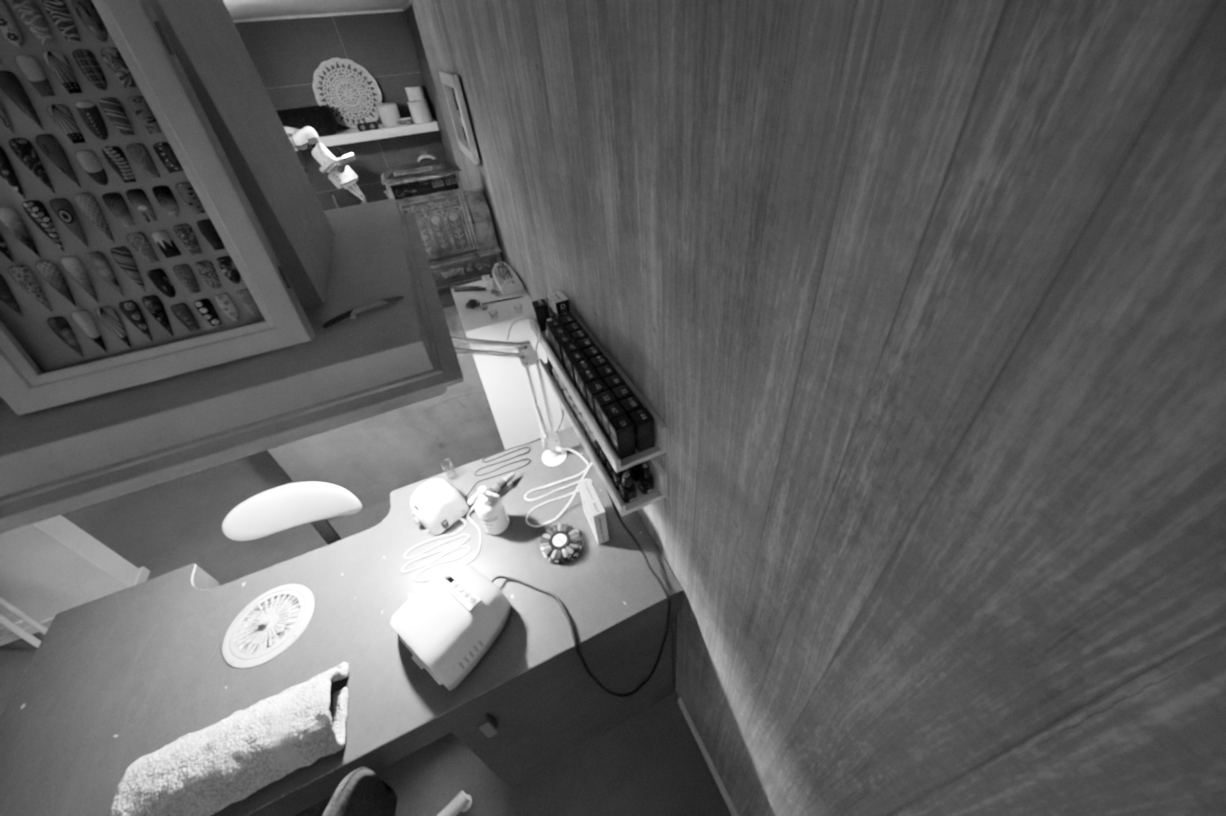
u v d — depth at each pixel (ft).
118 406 1.480
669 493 3.102
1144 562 0.778
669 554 3.605
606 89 2.058
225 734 2.749
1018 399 0.880
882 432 1.216
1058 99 0.693
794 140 1.177
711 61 1.369
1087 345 0.755
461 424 7.539
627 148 2.052
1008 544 0.992
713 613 3.050
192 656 3.394
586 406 3.114
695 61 1.436
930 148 0.882
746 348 1.684
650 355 2.607
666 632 3.752
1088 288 0.731
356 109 9.378
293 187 2.127
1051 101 0.701
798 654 2.087
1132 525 0.777
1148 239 0.653
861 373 1.218
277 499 4.400
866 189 1.034
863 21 0.922
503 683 3.122
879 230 1.037
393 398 1.655
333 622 3.523
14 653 6.124
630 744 4.895
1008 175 0.781
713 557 2.709
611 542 3.903
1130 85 0.622
